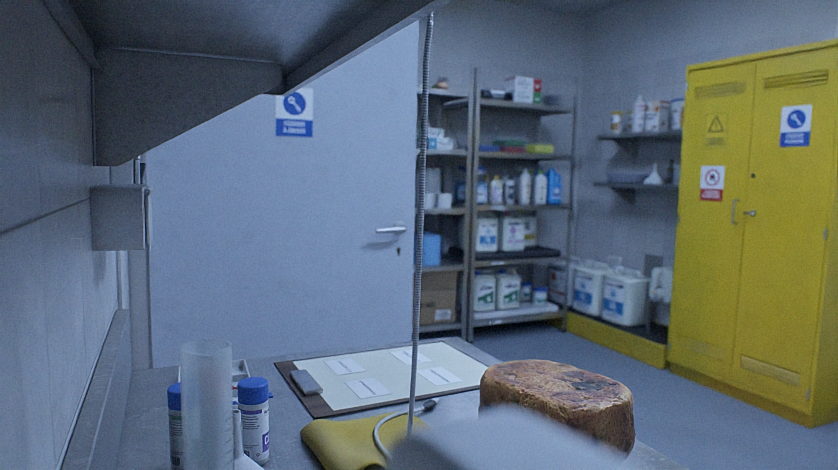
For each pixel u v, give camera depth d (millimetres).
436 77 4289
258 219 1935
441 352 994
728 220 3092
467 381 857
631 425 563
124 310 849
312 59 696
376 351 991
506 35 4500
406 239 2194
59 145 439
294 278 2013
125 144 661
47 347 380
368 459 567
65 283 452
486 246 4103
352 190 2075
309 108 1971
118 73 650
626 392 573
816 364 2667
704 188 3229
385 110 2100
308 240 2021
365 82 2054
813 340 2676
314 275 2045
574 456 84
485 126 4509
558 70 4741
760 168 2912
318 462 613
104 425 501
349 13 496
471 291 4005
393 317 2204
